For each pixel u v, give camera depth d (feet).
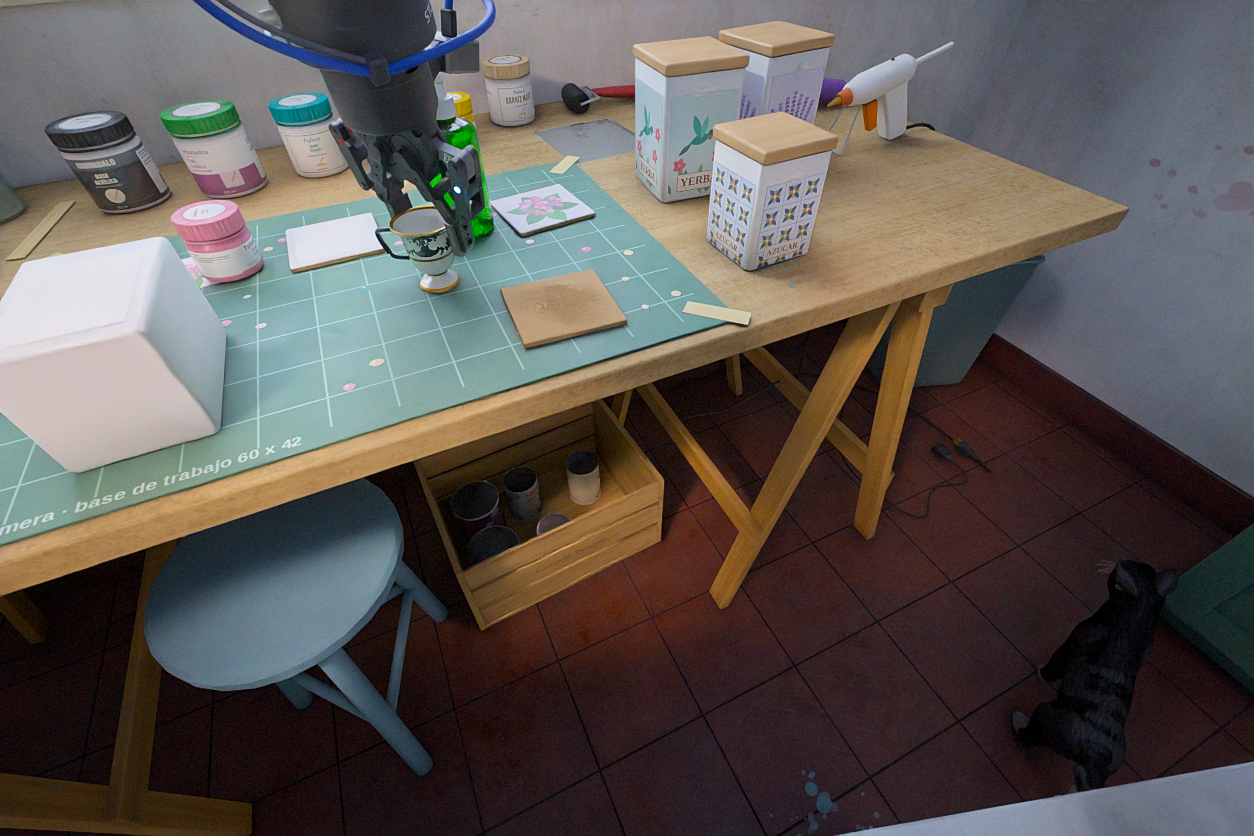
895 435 3.085
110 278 1.267
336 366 1.527
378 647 3.568
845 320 5.749
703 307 1.692
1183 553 3.940
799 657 3.479
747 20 3.389
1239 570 2.994
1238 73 3.320
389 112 1.313
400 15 1.165
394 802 2.980
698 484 4.444
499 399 1.437
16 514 1.195
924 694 3.314
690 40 2.103
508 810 2.947
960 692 3.319
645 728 3.211
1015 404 5.017
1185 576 3.239
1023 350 5.037
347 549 2.349
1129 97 3.811
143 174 2.213
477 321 1.663
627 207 2.204
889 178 2.355
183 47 2.430
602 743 3.161
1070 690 2.875
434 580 3.893
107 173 2.130
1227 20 3.294
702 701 3.308
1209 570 3.120
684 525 4.176
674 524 4.183
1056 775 3.015
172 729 3.251
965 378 5.274
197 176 2.258
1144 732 3.153
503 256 1.931
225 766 3.113
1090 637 2.948
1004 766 3.049
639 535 3.875
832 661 3.458
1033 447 4.656
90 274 1.281
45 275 1.281
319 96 2.369
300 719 3.277
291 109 2.258
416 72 1.300
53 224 2.170
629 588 3.825
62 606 3.804
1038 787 2.978
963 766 3.052
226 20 1.020
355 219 2.104
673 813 2.925
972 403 5.036
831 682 3.371
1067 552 3.962
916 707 3.265
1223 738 3.125
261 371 1.517
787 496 3.000
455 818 2.926
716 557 3.982
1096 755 2.619
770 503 3.081
